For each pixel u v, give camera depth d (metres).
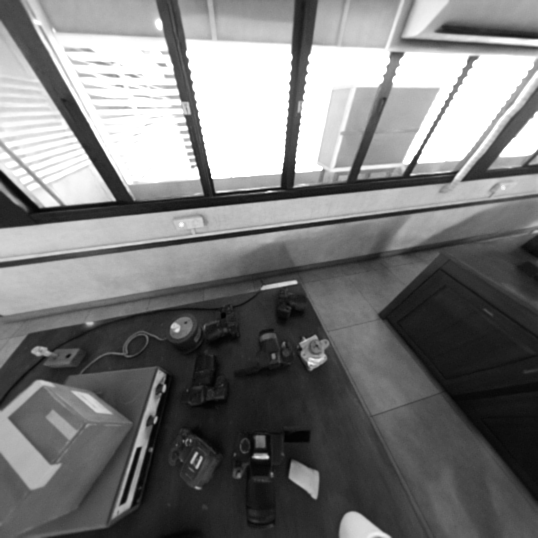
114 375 0.476
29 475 0.250
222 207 1.324
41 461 0.260
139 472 0.393
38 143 2.009
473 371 1.009
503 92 2.238
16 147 1.782
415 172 2.746
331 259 2.105
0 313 1.566
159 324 0.711
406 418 1.118
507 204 2.111
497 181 1.790
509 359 0.860
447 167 2.815
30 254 1.245
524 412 0.837
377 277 2.038
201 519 0.374
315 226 1.655
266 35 1.484
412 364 1.351
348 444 0.454
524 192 2.019
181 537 0.347
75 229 1.198
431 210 1.862
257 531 0.362
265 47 1.503
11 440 0.276
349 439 0.461
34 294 1.503
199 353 0.626
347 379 0.562
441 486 0.918
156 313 0.750
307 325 0.702
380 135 1.500
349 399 0.524
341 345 1.463
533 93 1.234
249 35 1.464
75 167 2.395
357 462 0.431
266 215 1.461
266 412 0.504
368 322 1.616
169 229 1.354
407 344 1.464
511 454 0.907
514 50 1.009
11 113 1.742
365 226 1.826
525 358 0.812
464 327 1.015
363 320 1.631
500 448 0.942
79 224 1.181
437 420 1.110
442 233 2.242
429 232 2.162
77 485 0.306
